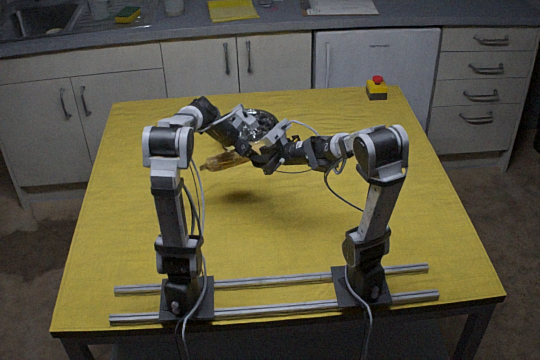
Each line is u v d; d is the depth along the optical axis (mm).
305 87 2361
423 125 2520
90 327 1225
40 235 2486
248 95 2059
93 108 2321
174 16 2214
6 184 2806
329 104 1993
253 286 1310
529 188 2668
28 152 2424
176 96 2328
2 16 2374
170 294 1186
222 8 2247
